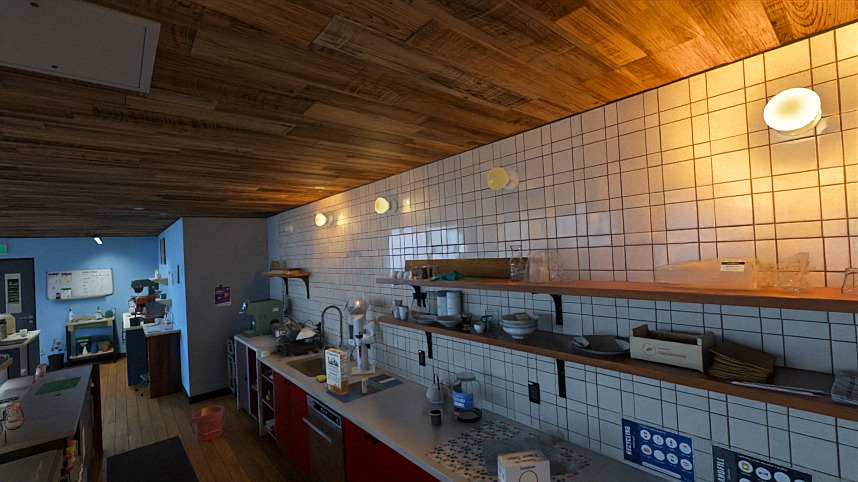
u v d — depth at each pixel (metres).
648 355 1.405
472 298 2.394
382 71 1.294
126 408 4.881
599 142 1.737
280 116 1.656
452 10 0.987
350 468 2.425
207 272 5.115
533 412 2.063
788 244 1.258
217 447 3.732
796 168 1.238
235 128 1.785
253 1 0.909
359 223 3.481
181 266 5.148
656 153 1.556
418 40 1.113
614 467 1.661
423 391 2.677
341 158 2.435
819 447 1.217
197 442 3.857
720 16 1.070
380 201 2.916
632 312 1.648
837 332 1.178
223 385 5.179
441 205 2.595
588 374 1.813
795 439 1.260
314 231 4.281
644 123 1.589
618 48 1.223
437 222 2.636
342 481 2.490
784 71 1.253
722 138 1.387
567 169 1.864
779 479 1.292
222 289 5.224
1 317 5.581
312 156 2.349
